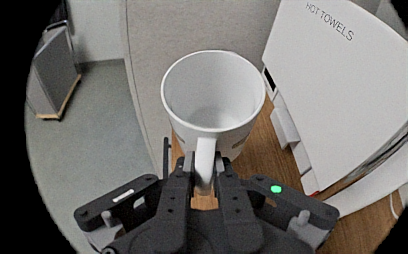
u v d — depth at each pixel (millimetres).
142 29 338
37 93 832
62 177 861
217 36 390
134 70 417
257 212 98
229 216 64
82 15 1166
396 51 92
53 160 906
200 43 397
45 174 802
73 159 986
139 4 290
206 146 124
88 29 1317
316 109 218
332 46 178
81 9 1109
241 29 383
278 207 85
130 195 76
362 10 120
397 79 97
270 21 372
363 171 100
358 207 132
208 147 124
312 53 218
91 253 607
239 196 77
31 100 848
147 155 1185
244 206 70
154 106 530
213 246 53
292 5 247
